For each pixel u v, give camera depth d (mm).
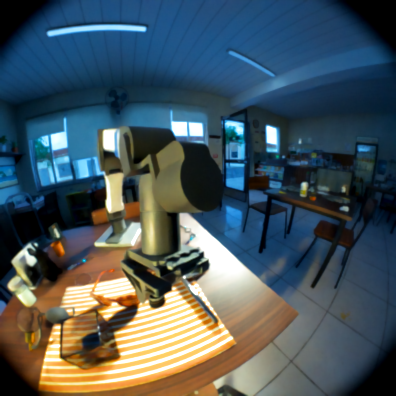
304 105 2831
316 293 765
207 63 1674
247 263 1291
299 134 4248
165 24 825
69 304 214
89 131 2009
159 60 1505
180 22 818
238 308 247
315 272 975
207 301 272
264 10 558
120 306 246
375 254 843
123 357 137
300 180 2824
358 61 575
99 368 105
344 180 2758
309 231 1675
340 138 2881
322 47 775
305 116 3689
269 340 163
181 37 1067
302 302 737
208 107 2980
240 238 1752
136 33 881
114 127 2245
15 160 1302
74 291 256
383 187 1256
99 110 1972
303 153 4310
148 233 156
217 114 3136
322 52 859
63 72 1056
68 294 241
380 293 450
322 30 531
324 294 727
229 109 3239
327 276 881
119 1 406
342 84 1327
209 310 237
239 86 2444
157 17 708
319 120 3352
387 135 1497
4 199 1056
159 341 179
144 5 525
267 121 3972
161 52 1324
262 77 1953
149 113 2430
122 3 438
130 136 141
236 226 2079
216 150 3408
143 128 153
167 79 2119
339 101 1959
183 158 106
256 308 239
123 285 310
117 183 396
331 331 438
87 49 867
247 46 1188
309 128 3799
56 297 220
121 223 543
